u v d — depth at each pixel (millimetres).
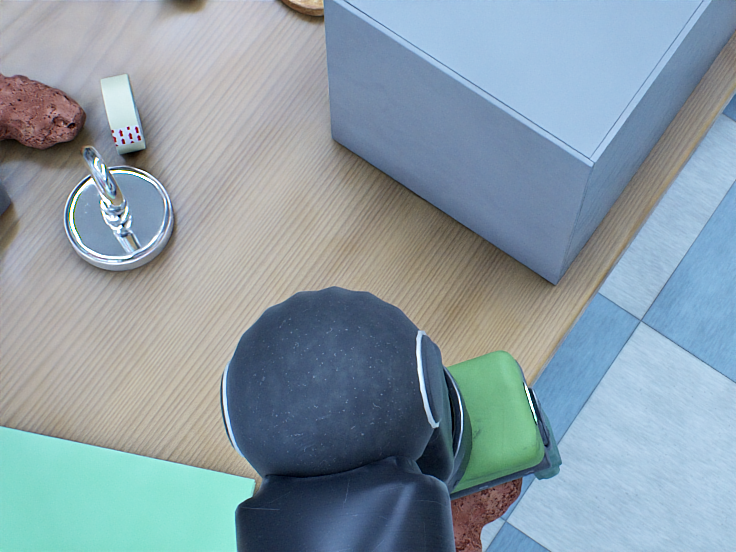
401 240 1202
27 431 1129
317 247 1194
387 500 525
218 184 1203
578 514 1938
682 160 1247
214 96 1227
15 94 1175
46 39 1230
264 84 1234
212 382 1153
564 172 1025
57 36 1231
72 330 1156
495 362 678
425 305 1187
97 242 1162
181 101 1223
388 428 539
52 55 1226
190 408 1145
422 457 592
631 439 1975
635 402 1991
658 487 1958
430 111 1070
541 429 708
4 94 1173
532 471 704
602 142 1002
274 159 1214
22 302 1159
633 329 2023
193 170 1205
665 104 1150
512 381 676
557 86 1012
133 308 1166
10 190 1187
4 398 1135
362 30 1029
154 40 1238
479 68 1011
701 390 2004
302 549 516
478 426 672
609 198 1178
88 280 1169
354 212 1206
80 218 1166
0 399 1135
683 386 2004
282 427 534
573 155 998
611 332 2019
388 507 524
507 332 1186
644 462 1967
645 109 1065
